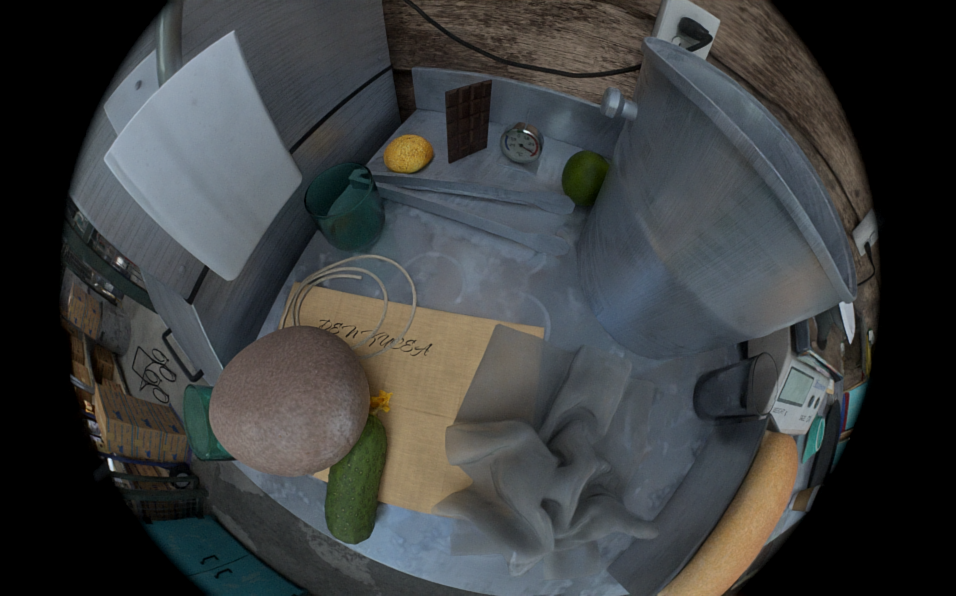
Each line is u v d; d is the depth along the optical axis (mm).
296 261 348
